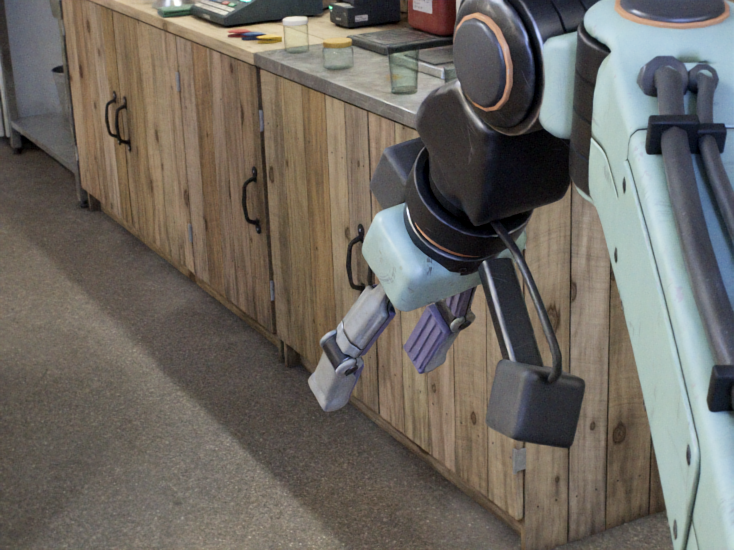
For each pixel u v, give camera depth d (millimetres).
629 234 342
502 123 434
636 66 365
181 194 4483
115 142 5004
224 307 4493
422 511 3223
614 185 366
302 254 3720
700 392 275
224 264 4256
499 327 477
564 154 471
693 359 283
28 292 4689
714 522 258
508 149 456
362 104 3231
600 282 2910
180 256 4607
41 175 6062
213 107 4091
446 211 495
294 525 3185
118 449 3575
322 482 3371
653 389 315
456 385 3104
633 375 3028
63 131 6120
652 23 375
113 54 4834
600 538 3084
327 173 3488
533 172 468
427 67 3378
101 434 3660
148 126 4647
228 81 3952
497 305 479
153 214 4779
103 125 5094
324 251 3592
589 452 3026
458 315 584
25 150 6479
